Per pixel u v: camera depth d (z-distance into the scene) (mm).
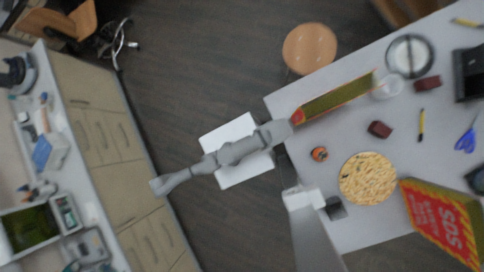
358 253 1522
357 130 760
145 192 1636
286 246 1689
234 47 1648
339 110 772
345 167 777
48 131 1233
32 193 1134
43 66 1220
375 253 1484
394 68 694
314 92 792
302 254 294
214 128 1769
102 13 1995
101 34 1687
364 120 749
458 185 668
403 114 705
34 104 1283
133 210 1432
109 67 2045
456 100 640
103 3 1999
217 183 1813
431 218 585
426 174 700
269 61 1580
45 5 1484
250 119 903
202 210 1885
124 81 2003
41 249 1196
